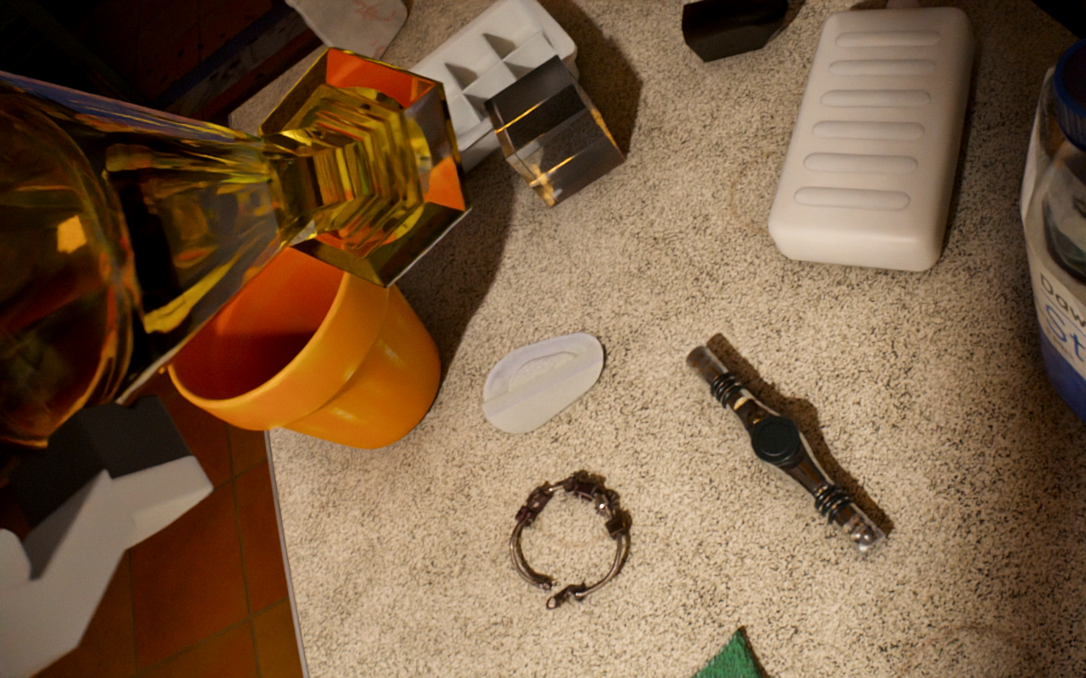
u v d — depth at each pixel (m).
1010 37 0.513
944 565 0.363
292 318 0.600
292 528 0.563
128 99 3.061
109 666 1.695
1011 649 0.325
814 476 0.407
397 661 0.468
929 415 0.410
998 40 0.516
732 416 0.465
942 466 0.392
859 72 0.514
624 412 0.500
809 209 0.478
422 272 0.648
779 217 0.485
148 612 1.740
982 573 0.352
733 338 0.493
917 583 0.365
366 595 0.505
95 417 0.105
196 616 1.676
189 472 0.111
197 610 1.684
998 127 0.483
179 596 1.729
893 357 0.438
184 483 0.109
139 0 3.855
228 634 1.612
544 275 0.591
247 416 0.479
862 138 0.487
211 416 2.018
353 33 0.819
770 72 0.597
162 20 3.571
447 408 0.563
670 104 0.626
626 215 0.586
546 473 0.500
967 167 0.479
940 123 0.467
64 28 2.843
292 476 0.590
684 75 0.636
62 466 0.103
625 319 0.538
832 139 0.497
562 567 0.459
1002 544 0.355
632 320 0.535
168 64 3.283
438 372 0.576
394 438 0.558
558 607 0.439
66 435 0.103
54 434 0.104
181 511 0.114
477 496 0.512
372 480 0.556
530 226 0.623
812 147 0.501
